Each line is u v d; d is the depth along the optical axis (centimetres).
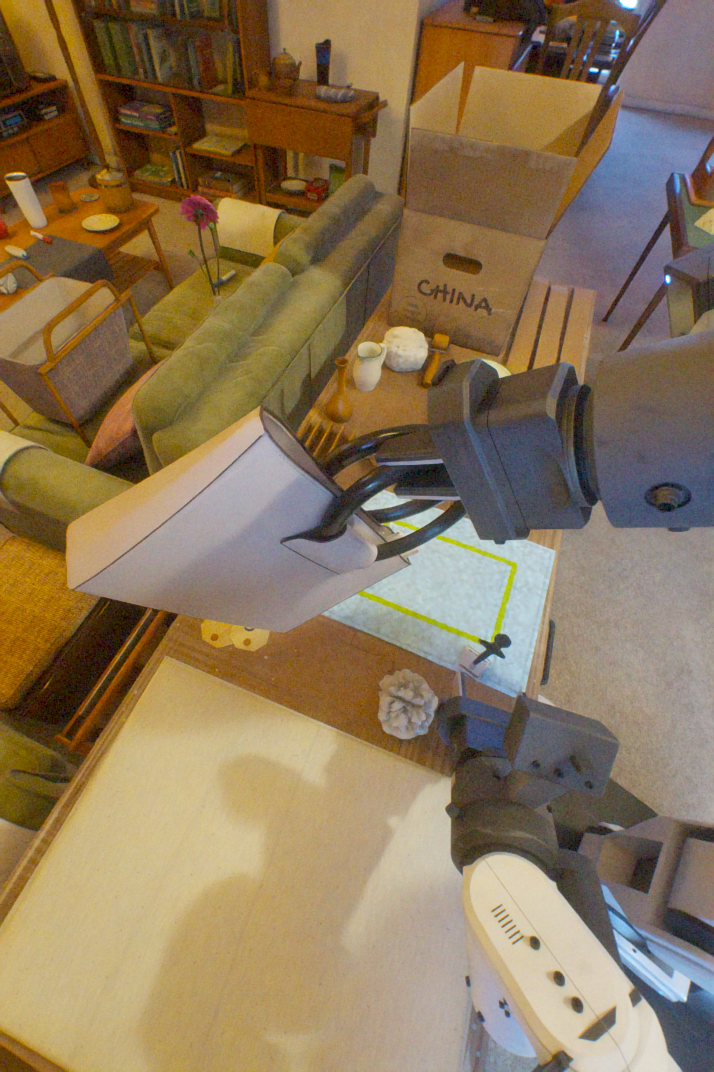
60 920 47.0
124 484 98.4
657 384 17.4
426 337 110.6
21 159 286.9
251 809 53.1
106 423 106.2
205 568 33.3
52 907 47.6
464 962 46.4
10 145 278.4
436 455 26.2
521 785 34.1
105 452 107.4
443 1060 42.6
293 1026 43.4
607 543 166.0
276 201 269.4
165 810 52.7
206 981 44.9
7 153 278.3
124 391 138.0
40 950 45.7
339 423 92.7
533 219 81.6
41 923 46.9
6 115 271.8
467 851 35.1
